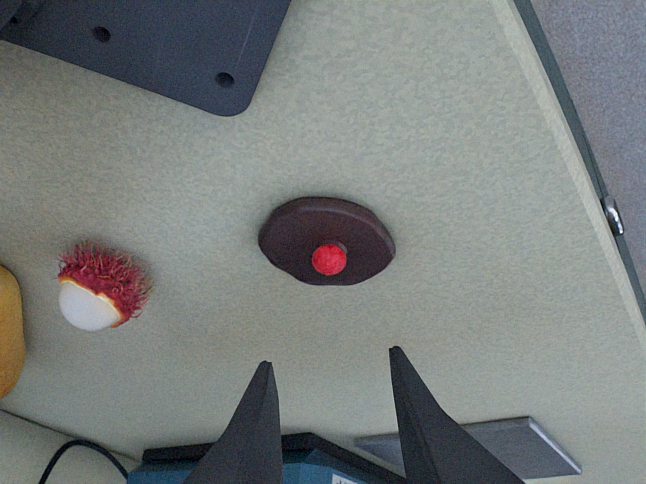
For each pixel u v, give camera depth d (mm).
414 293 267
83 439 633
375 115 176
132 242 255
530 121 170
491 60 153
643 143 1237
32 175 219
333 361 347
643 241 1543
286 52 159
